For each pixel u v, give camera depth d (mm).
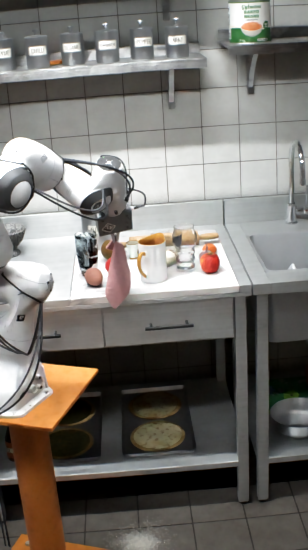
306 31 2896
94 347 2577
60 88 2935
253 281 2537
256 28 2640
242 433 2749
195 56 2757
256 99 2990
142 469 2785
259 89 2976
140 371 3397
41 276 2011
